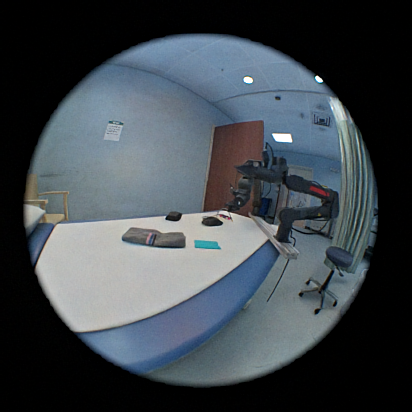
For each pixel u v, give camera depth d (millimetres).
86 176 1080
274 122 2283
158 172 1812
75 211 1044
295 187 417
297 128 2088
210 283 256
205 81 1407
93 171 1136
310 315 489
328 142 1822
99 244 308
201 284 250
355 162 532
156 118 1516
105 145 1152
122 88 940
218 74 1176
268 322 573
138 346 84
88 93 609
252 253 417
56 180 753
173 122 1732
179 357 87
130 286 199
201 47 576
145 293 194
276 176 445
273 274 1189
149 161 1664
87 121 833
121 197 1498
